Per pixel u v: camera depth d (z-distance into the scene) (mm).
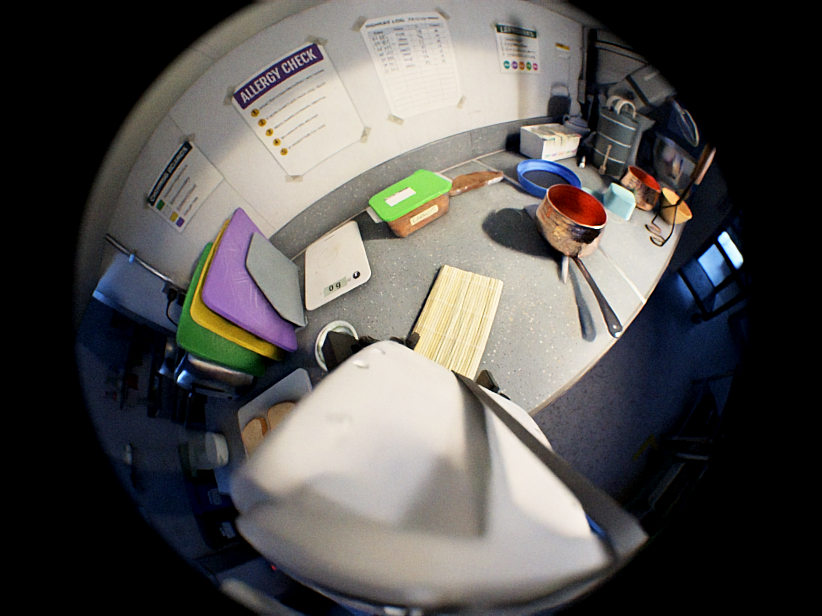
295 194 401
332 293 386
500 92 328
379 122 342
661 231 221
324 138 322
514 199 386
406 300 351
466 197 427
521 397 234
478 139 442
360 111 303
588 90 258
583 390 825
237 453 304
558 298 272
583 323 243
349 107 284
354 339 117
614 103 190
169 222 224
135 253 173
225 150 217
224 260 225
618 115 169
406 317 337
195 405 573
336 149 358
